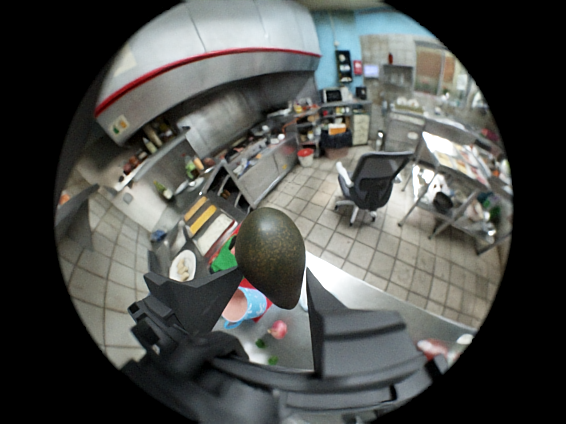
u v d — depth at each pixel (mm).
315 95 1861
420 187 874
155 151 761
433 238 862
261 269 74
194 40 309
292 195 1876
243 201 1902
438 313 444
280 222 86
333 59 1268
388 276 880
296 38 778
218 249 524
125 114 307
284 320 297
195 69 468
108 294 162
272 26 538
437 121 843
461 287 423
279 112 1942
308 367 190
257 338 272
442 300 488
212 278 79
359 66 1252
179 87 488
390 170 710
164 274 505
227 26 355
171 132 918
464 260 532
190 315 53
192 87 563
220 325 313
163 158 993
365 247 1131
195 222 683
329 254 1211
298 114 1738
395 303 229
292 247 81
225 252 459
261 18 425
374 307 248
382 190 892
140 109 373
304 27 718
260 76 1597
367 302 264
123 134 365
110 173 462
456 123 725
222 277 85
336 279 336
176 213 859
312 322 53
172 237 677
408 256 900
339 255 1173
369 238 1171
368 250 1102
